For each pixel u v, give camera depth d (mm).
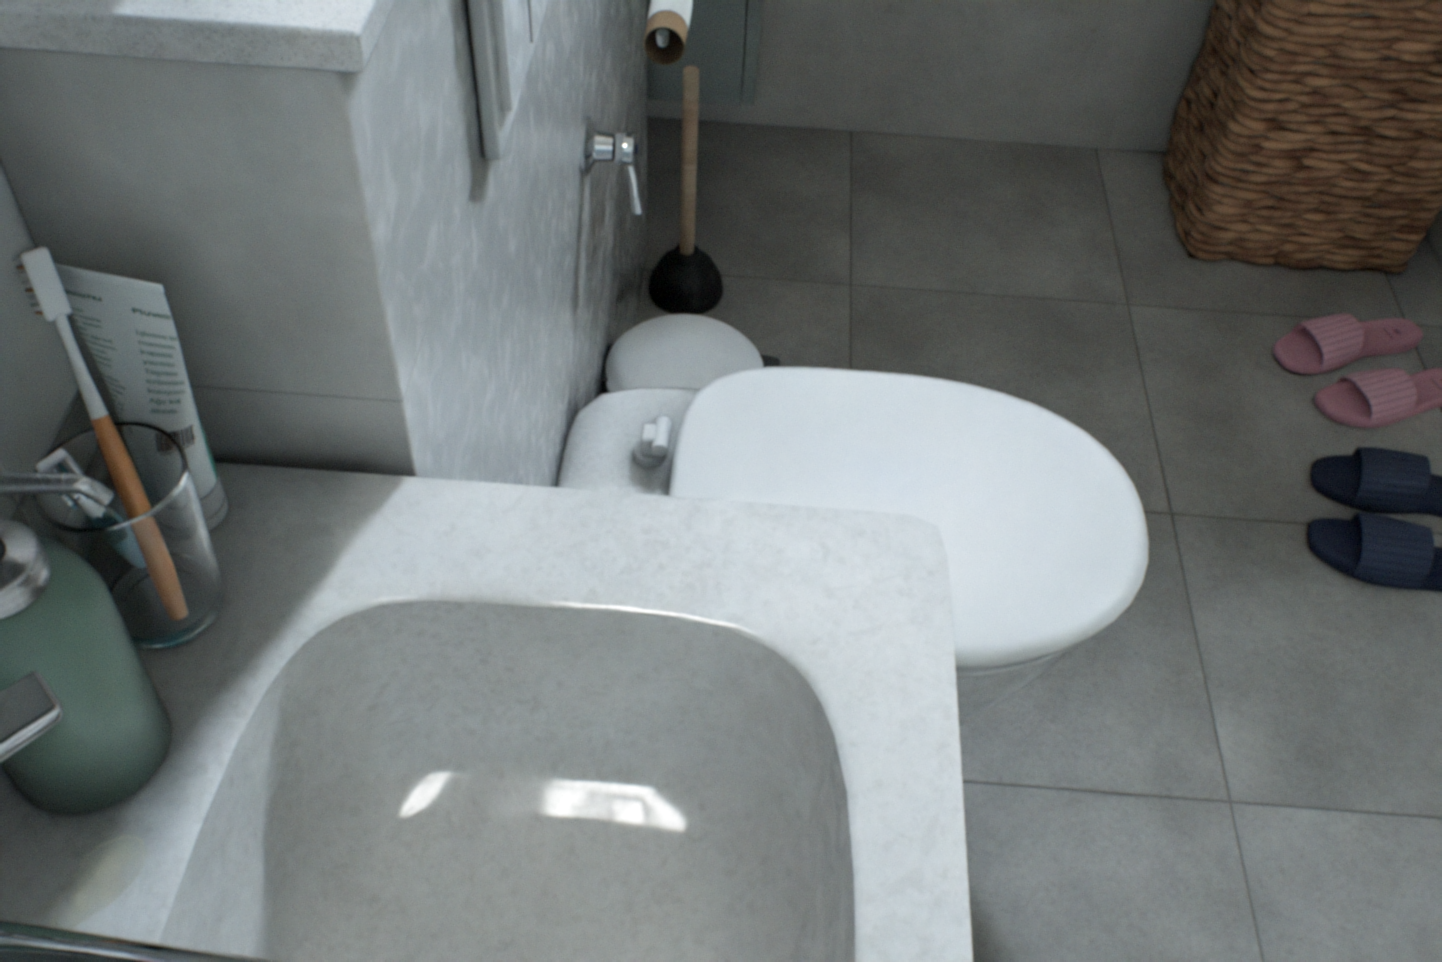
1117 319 2185
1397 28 1968
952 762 656
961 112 2466
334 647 709
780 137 2489
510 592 714
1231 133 2122
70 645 549
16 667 538
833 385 1395
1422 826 1597
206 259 669
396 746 758
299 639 691
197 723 654
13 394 662
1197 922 1507
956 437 1348
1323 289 2257
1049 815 1588
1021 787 1611
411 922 713
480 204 897
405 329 728
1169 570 1841
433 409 807
